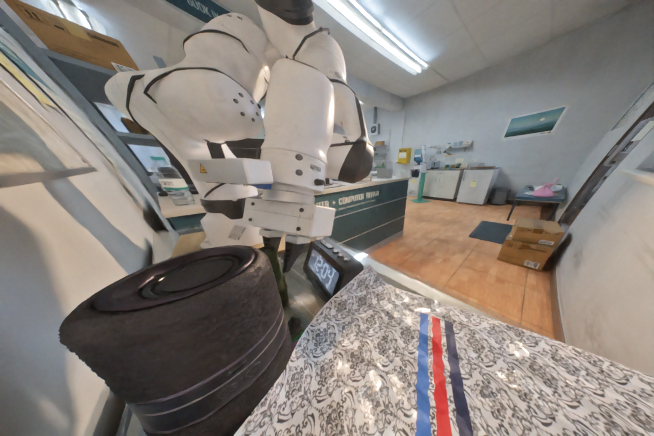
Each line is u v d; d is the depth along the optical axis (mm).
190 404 113
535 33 2772
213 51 358
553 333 1065
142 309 91
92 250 285
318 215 208
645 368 556
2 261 178
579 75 2927
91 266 263
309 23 416
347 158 300
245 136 353
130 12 2401
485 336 217
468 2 2135
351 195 1415
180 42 2716
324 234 226
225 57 367
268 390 147
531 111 3232
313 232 206
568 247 1425
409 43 2567
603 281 824
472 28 2465
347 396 168
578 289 992
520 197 2553
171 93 300
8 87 437
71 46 1259
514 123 3377
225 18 400
